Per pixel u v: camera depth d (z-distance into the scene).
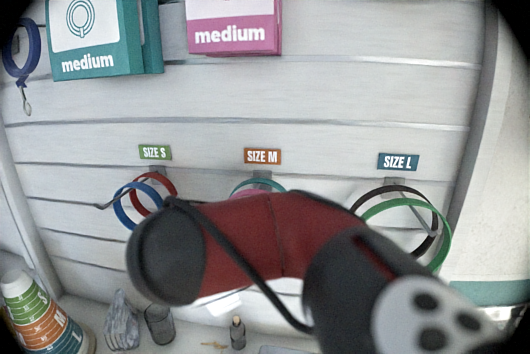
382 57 0.375
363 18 0.359
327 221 0.188
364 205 0.475
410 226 0.475
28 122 0.531
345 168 0.454
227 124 0.459
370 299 0.113
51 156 0.558
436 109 0.390
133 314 0.674
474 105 0.375
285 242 0.212
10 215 0.619
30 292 0.470
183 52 0.422
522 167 0.425
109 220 0.599
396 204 0.368
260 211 0.221
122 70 0.335
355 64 0.387
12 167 0.586
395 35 0.360
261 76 0.418
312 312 0.151
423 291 0.103
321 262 0.156
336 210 0.200
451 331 0.084
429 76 0.373
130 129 0.495
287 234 0.211
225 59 0.415
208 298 0.372
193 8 0.291
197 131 0.474
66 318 0.554
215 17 0.291
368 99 0.403
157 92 0.457
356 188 0.465
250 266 0.199
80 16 0.313
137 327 0.657
